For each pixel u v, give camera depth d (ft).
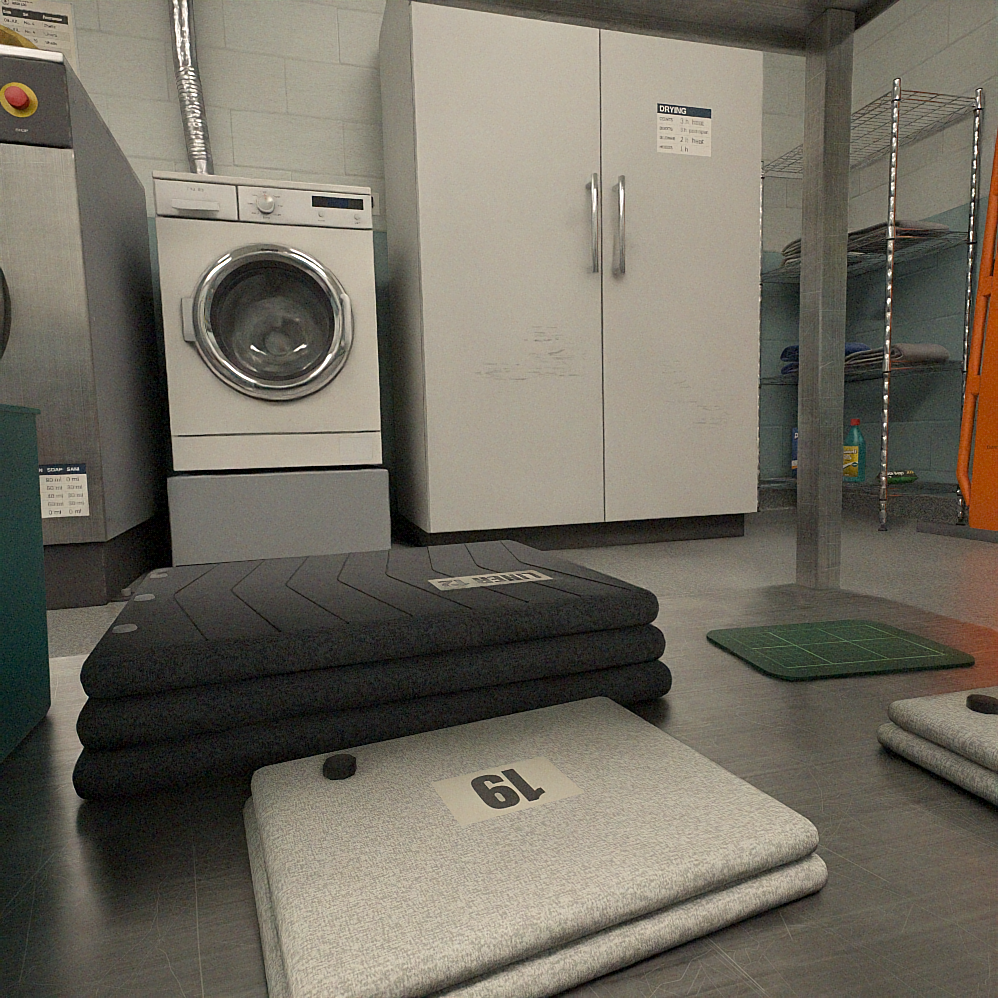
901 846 1.048
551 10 2.427
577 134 7.185
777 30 2.651
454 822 0.958
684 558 6.996
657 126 7.420
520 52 6.958
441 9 6.717
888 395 8.345
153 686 1.252
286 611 1.501
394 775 1.095
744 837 0.909
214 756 1.281
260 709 1.307
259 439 6.745
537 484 7.359
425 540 7.514
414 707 1.419
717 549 7.476
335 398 6.906
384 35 8.273
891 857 1.022
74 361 5.368
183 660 1.265
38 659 1.582
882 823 1.109
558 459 7.403
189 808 1.206
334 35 8.706
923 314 9.287
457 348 7.009
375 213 8.970
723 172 7.679
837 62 2.546
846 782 1.236
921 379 9.359
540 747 1.179
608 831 0.928
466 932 0.750
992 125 8.322
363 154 8.905
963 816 1.126
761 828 0.928
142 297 7.398
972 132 8.557
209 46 8.339
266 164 8.598
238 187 6.511
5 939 0.907
